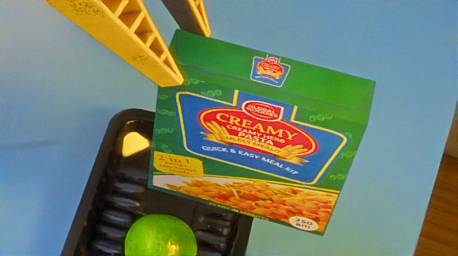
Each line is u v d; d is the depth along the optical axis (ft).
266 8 3.214
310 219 2.127
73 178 2.762
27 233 2.646
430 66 3.128
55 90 2.939
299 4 3.238
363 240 2.727
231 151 2.007
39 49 3.027
